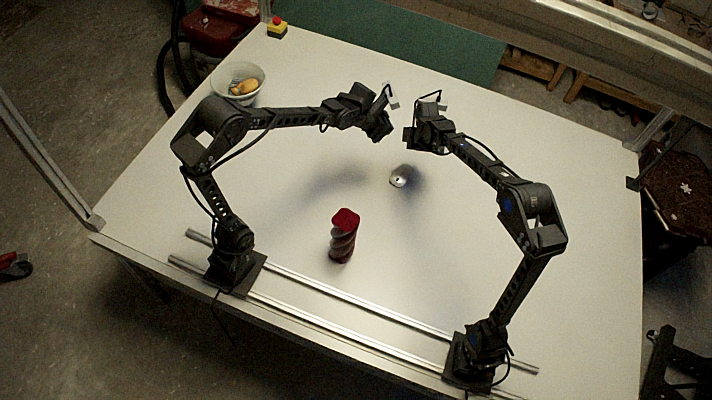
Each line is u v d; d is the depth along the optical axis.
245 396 1.682
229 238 1.013
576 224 1.408
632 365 1.143
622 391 1.097
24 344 1.667
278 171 1.402
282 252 1.243
